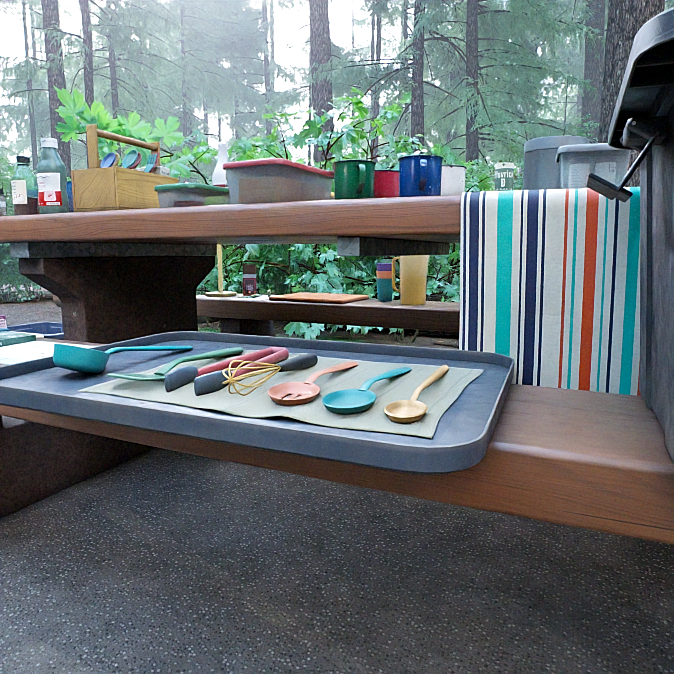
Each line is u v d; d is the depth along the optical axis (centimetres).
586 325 86.3
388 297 225.2
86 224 128.9
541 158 105.0
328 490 159.2
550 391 80.1
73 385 77.2
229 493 156.9
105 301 167.6
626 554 124.1
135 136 473.7
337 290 432.8
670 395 51.7
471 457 49.4
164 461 180.7
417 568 119.5
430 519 141.7
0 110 2290.6
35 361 86.0
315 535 133.7
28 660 90.8
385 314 205.9
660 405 61.5
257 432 54.3
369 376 82.6
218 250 249.8
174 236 118.5
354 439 50.2
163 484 162.7
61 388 75.5
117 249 172.3
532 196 86.8
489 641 96.4
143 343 109.1
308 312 219.6
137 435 80.6
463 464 48.9
